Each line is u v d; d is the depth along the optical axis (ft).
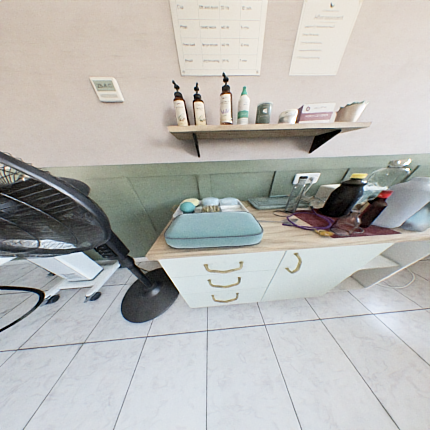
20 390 1.543
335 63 1.441
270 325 2.068
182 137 1.649
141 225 2.801
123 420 1.336
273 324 2.082
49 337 2.023
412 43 1.390
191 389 1.505
